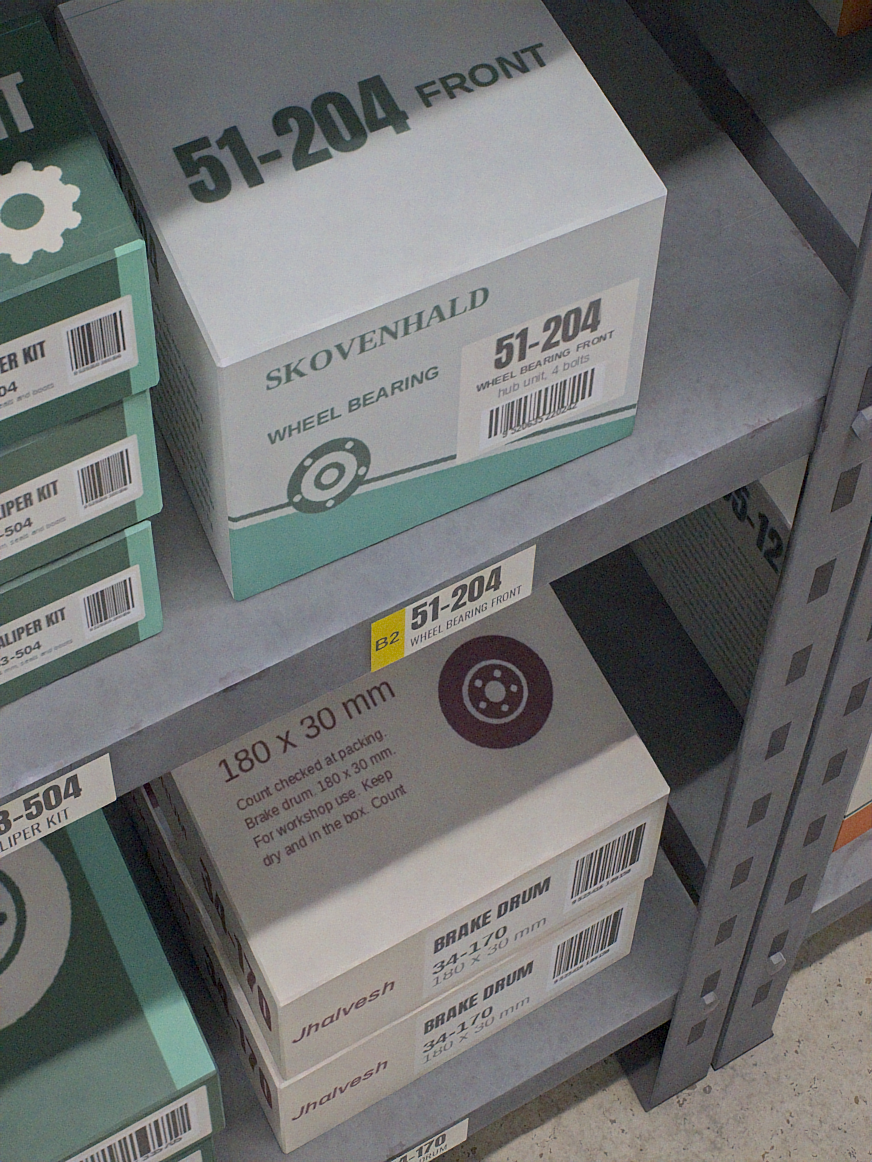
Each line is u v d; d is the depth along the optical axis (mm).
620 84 767
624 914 986
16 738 614
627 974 1020
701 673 1114
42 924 904
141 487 582
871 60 778
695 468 677
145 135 605
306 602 641
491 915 904
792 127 757
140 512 589
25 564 579
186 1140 902
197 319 568
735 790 868
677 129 755
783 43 781
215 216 588
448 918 883
